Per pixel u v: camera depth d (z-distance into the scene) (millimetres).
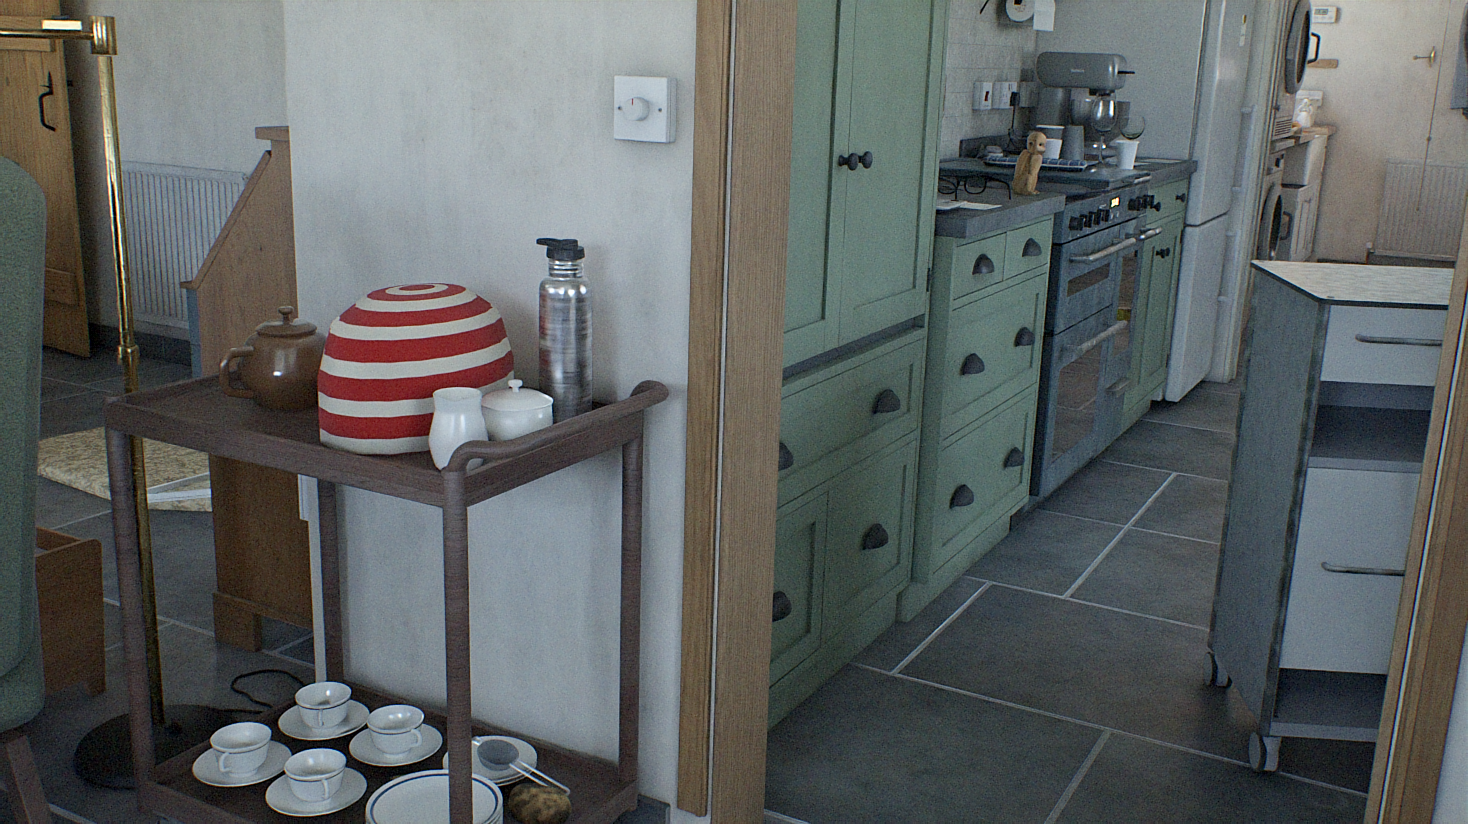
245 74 4805
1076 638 3062
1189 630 3127
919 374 2930
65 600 2554
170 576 3234
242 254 2634
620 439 1934
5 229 1795
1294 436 2380
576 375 1898
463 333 1834
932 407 2974
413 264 2176
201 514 3655
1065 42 4984
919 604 3167
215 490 2814
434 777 2047
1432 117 8014
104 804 2277
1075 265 3618
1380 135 8252
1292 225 7659
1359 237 8423
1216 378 5581
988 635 3062
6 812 2244
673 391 1988
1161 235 4623
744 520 2030
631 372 2017
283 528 2738
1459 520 1510
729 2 1808
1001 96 4701
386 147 2153
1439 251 8169
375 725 2212
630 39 1902
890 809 2343
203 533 3518
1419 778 1587
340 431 1785
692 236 1905
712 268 1899
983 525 3359
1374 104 8234
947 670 2880
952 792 2404
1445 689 1553
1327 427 2518
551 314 1874
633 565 2028
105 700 2628
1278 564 2429
